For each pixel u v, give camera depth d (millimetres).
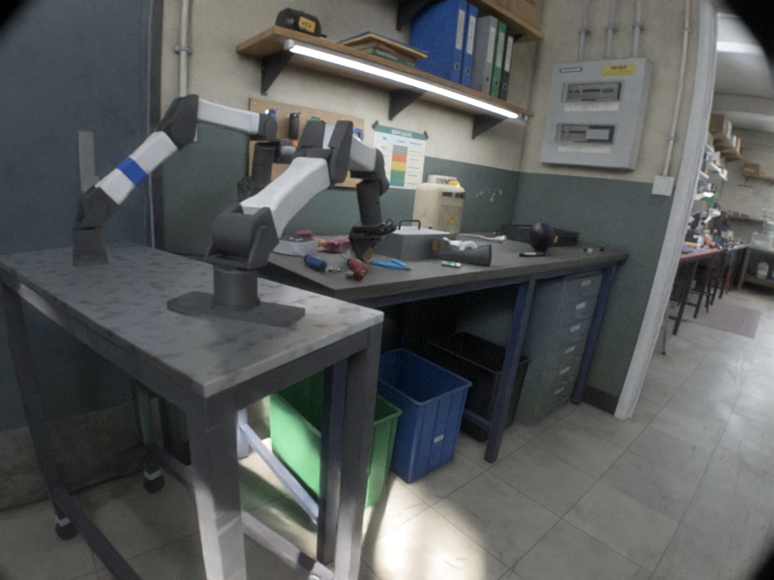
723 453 1751
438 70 1454
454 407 1513
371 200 1015
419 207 1583
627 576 1118
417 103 1677
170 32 1039
